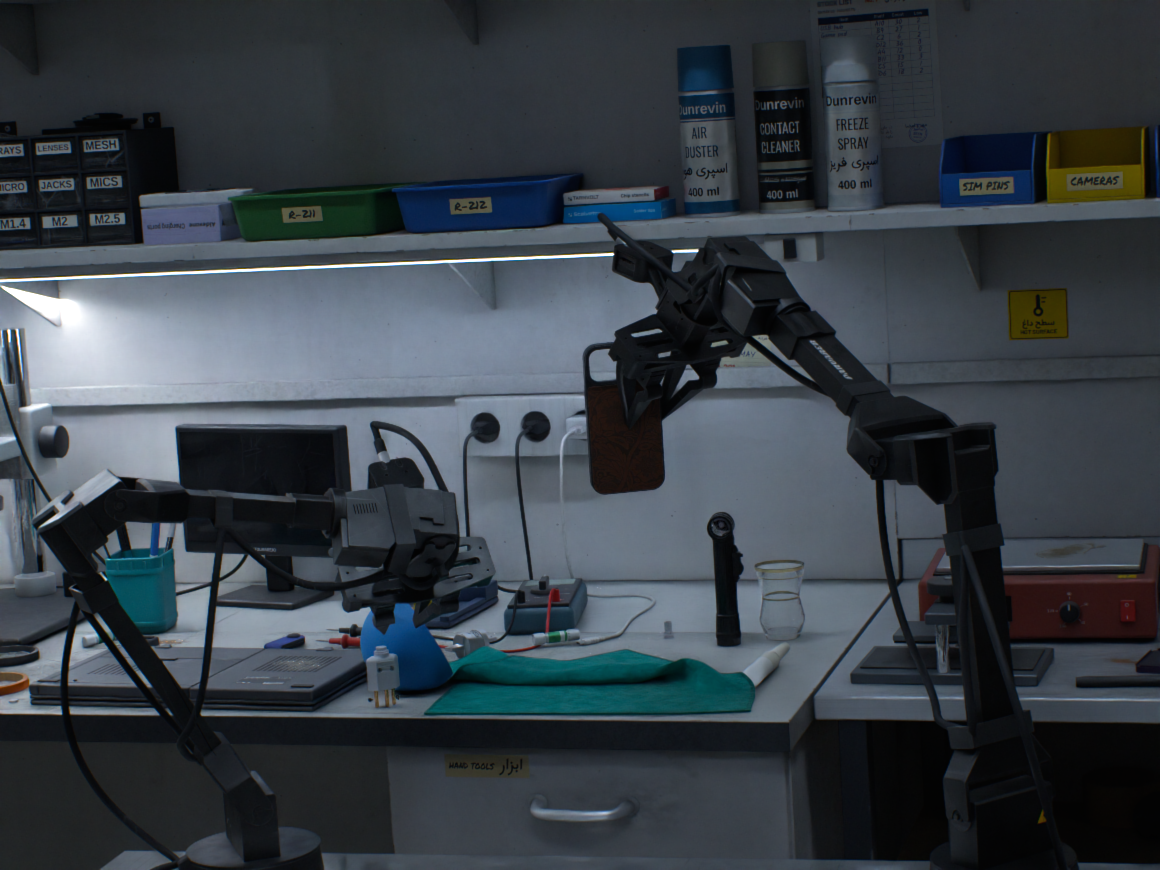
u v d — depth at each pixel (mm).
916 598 2950
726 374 3072
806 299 3047
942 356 3011
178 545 3330
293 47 3183
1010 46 2936
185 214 3064
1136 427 2959
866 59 2841
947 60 2958
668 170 3071
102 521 2175
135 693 2638
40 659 2913
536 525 3186
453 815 2559
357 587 2376
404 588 2388
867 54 2842
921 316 3011
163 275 3279
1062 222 2948
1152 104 2901
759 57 2891
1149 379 2947
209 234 3061
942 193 2806
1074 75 2920
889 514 3057
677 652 2744
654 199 2936
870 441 2128
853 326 3035
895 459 2108
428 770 2560
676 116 3058
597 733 2472
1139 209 2705
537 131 3110
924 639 2550
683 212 3073
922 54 2964
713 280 2285
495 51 3110
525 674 2622
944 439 2090
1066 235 2949
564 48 3085
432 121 3146
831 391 2211
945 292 2999
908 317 3015
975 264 2940
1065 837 2894
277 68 3193
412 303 3189
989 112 2953
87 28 3258
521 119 3113
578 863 2454
